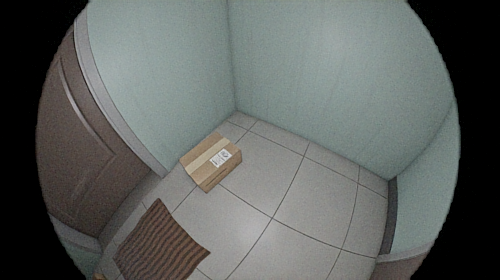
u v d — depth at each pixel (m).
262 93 0.763
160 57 0.361
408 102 0.233
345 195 0.523
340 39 0.315
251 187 0.600
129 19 0.155
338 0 0.184
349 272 0.242
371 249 0.280
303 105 0.653
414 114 0.226
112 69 0.218
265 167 0.671
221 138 0.657
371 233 0.343
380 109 0.373
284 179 0.620
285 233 0.447
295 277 0.302
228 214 0.515
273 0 0.325
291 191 0.575
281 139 0.798
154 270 0.277
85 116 0.220
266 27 0.452
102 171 0.351
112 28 0.123
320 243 0.391
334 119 0.584
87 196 0.251
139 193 0.549
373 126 0.445
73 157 0.179
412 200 0.213
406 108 0.255
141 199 0.527
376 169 0.548
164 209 0.502
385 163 0.479
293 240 0.421
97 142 0.305
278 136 0.815
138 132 0.422
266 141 0.790
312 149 0.736
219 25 0.486
